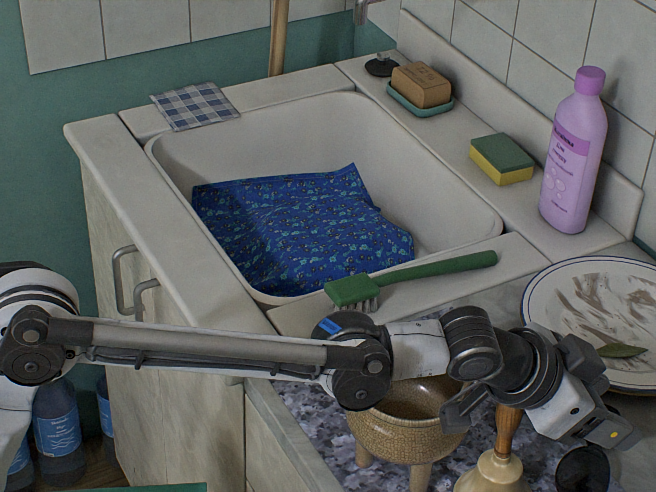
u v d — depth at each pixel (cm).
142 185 150.9
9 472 205.3
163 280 135.5
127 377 179.8
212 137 166.5
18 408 84.8
